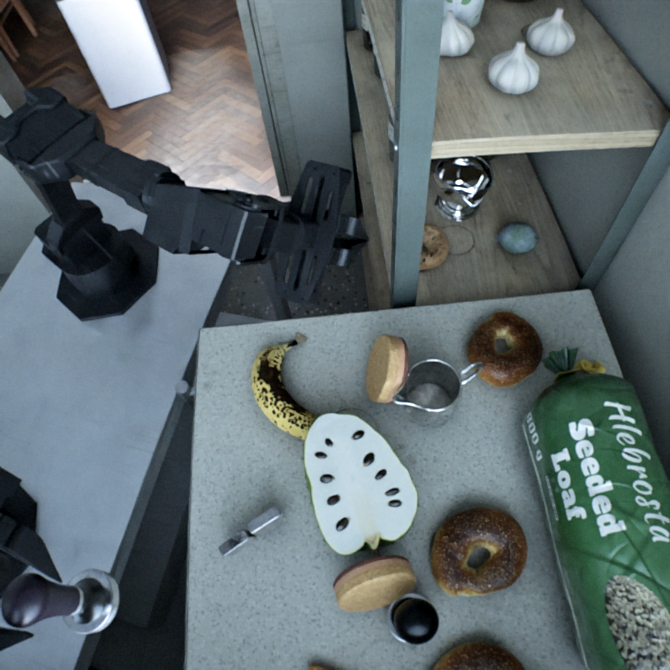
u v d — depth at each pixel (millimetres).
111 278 850
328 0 1113
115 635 1014
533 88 500
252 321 1426
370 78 1044
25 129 512
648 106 476
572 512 428
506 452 559
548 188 833
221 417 611
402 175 491
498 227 797
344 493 493
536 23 518
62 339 850
